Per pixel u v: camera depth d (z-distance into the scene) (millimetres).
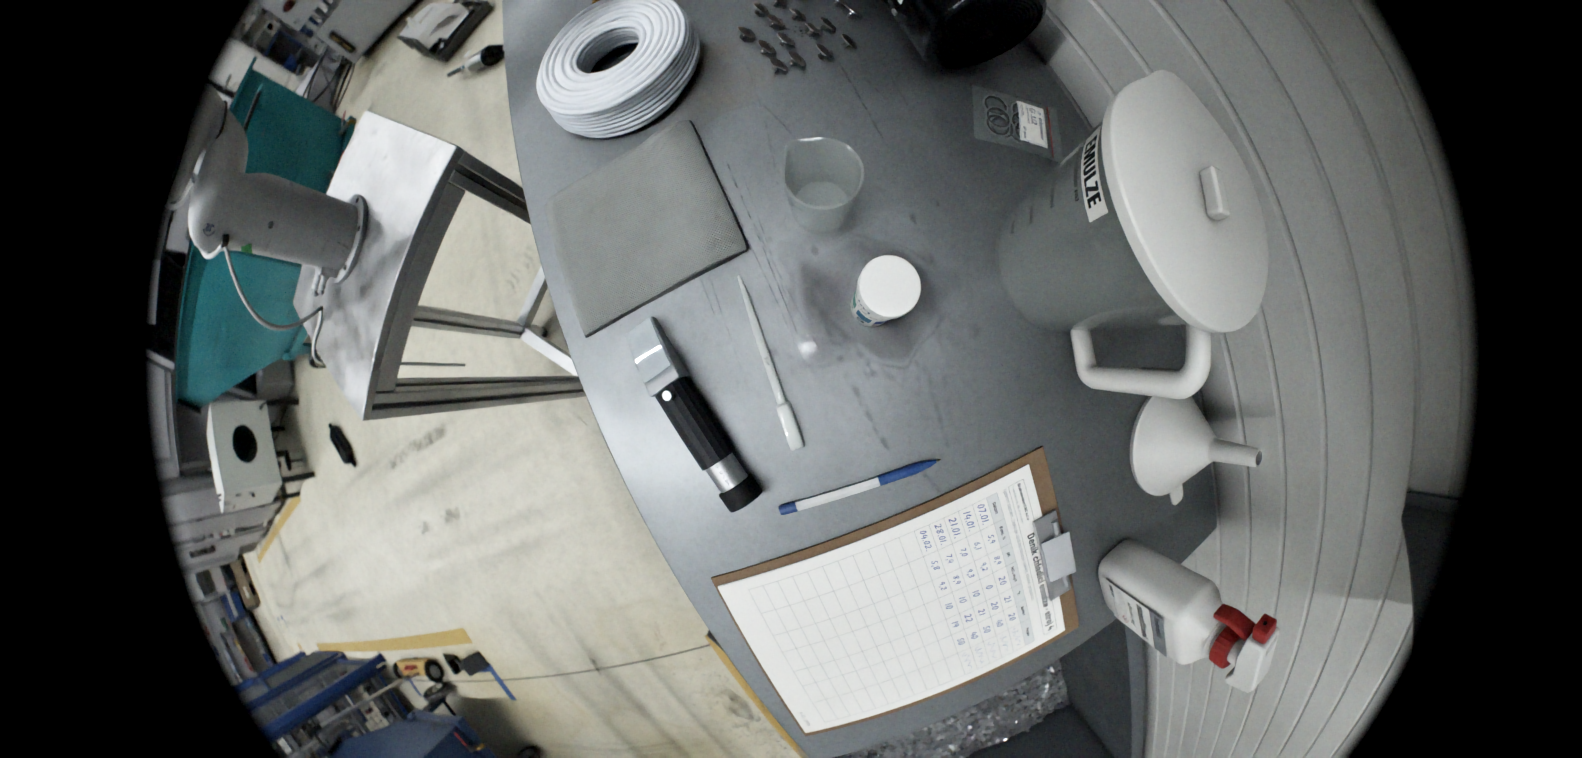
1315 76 81
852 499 355
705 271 358
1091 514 354
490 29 1256
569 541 1203
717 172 361
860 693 345
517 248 1226
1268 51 113
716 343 358
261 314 596
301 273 321
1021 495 350
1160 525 353
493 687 1181
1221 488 351
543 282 1085
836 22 366
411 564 1194
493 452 1209
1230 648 159
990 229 360
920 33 292
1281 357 228
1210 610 198
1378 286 93
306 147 654
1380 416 102
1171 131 162
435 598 1191
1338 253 130
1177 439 310
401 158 324
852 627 347
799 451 356
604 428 356
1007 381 357
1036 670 349
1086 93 346
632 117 339
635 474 355
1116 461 355
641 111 337
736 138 362
